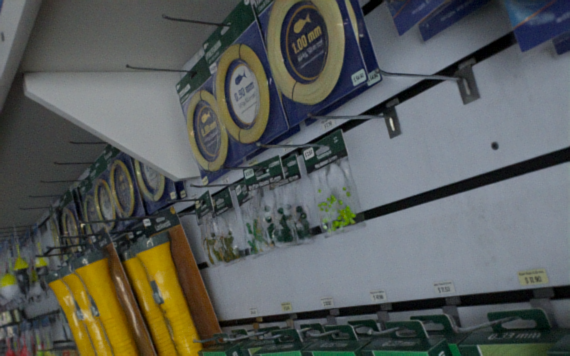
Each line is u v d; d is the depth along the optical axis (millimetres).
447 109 578
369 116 623
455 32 560
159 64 1027
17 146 1304
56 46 874
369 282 706
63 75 965
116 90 1005
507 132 527
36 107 1098
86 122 965
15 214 2057
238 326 1004
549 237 506
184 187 1103
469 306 585
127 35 889
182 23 891
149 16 846
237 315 1002
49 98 944
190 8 850
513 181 527
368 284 708
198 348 1005
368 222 694
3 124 1148
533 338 472
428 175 608
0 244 2432
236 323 1037
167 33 913
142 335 1104
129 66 932
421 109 606
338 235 745
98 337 1194
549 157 511
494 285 558
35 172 1558
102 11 802
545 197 504
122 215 1343
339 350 622
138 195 1238
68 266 1186
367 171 685
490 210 551
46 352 2186
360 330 731
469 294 583
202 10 865
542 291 525
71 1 760
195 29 922
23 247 2601
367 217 714
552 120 491
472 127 557
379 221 678
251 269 943
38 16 779
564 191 490
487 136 544
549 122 493
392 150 647
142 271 1132
